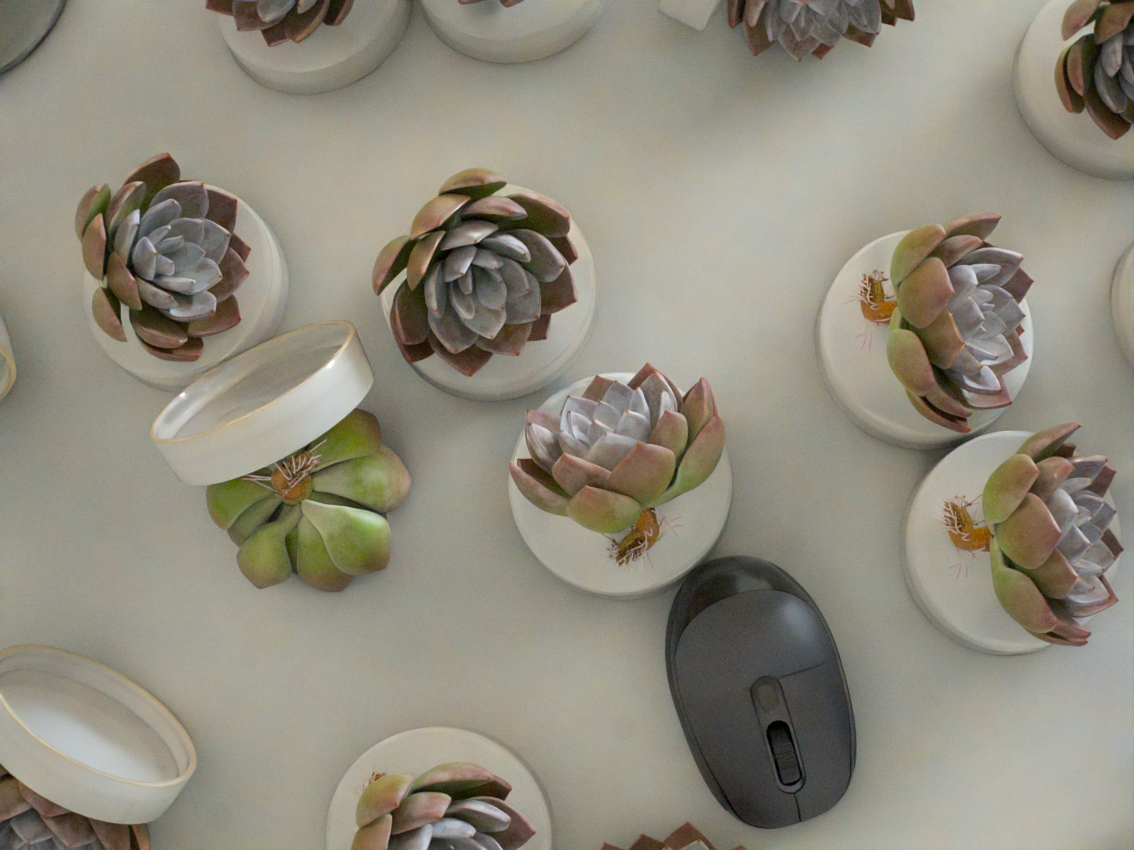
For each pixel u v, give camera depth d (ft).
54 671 1.681
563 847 1.670
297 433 1.534
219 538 1.767
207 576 1.759
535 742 1.697
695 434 1.566
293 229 1.844
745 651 1.586
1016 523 1.463
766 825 1.627
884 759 1.669
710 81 1.853
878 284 1.674
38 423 1.812
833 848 1.651
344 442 1.656
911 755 1.668
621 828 1.671
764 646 1.586
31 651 1.642
